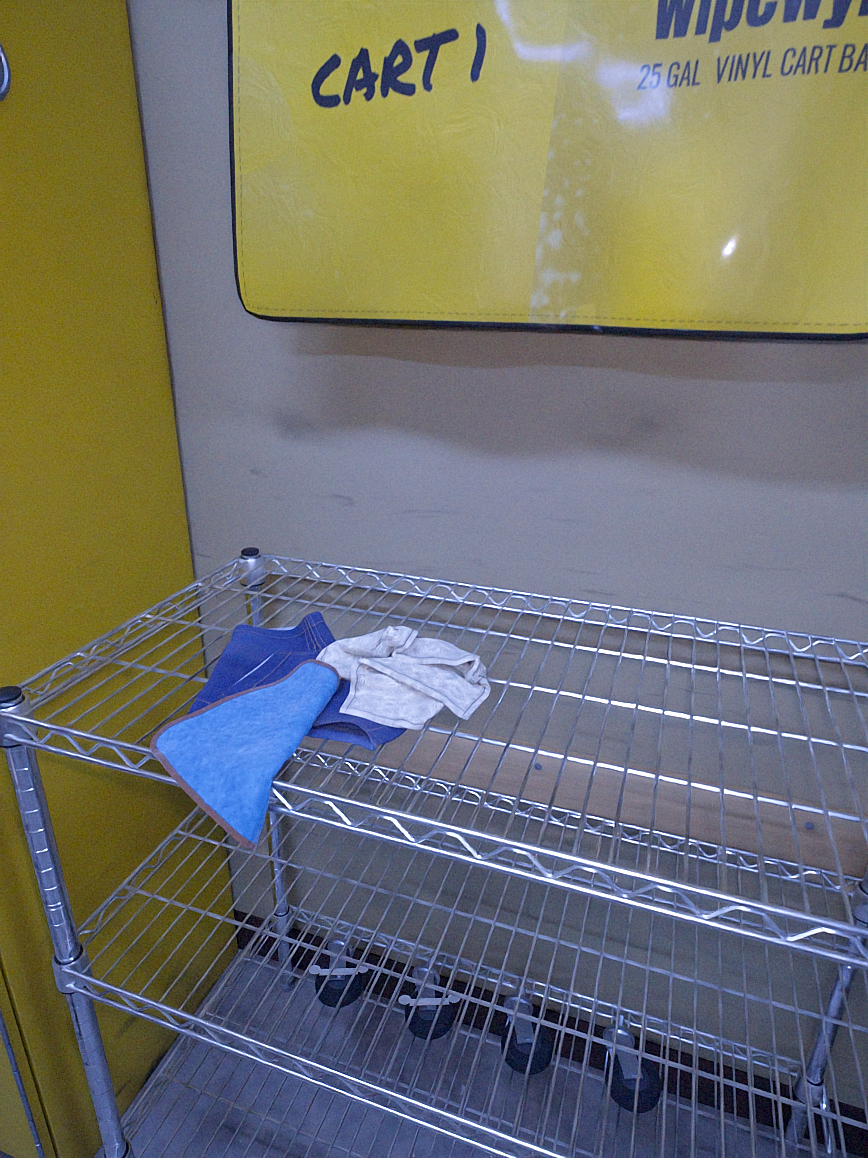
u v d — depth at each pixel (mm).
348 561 1060
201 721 652
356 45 713
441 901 1239
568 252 718
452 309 763
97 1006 1074
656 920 1104
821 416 793
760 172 630
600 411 868
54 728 653
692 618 887
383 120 729
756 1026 1113
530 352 871
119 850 1073
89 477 920
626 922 1125
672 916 502
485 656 1040
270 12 728
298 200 784
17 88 755
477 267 739
